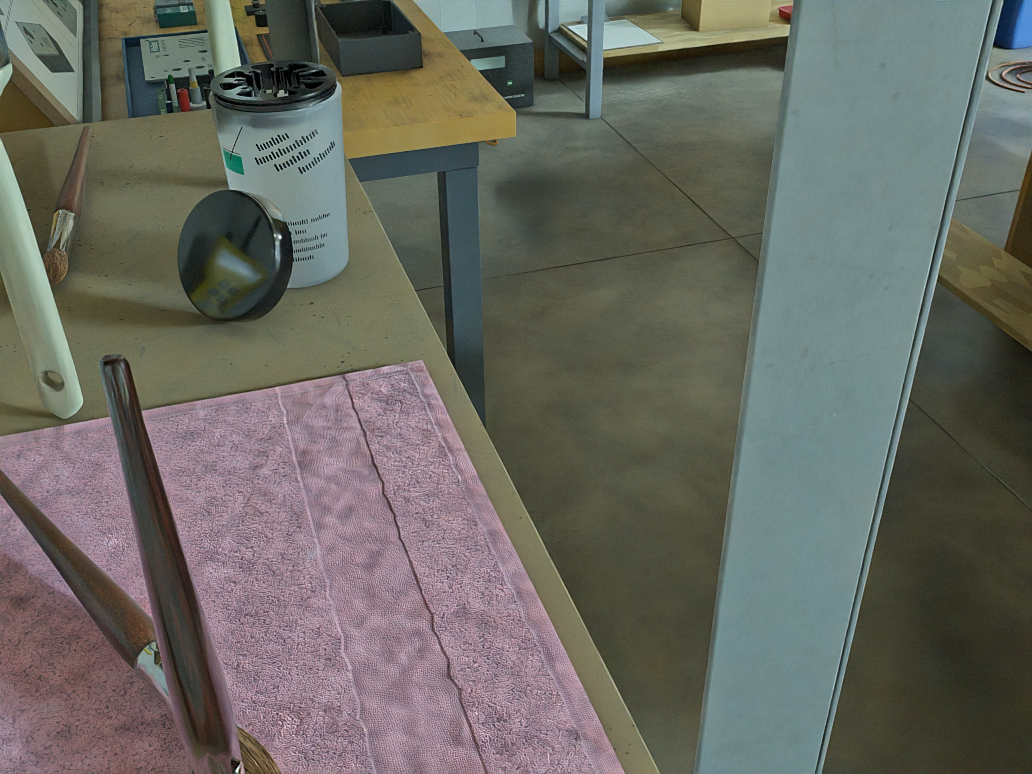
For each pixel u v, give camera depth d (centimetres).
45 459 52.2
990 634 164.2
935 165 17.5
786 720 24.8
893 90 16.5
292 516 48.5
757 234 275.9
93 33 123.5
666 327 238.6
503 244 272.6
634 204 290.9
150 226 73.9
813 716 25.1
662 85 368.1
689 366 225.7
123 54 120.1
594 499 191.1
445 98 111.4
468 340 125.0
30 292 51.1
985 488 192.2
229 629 43.0
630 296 250.1
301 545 46.9
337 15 128.1
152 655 39.8
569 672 41.0
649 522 185.9
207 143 86.2
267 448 52.6
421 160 111.3
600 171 309.3
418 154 110.9
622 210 287.9
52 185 79.8
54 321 52.2
